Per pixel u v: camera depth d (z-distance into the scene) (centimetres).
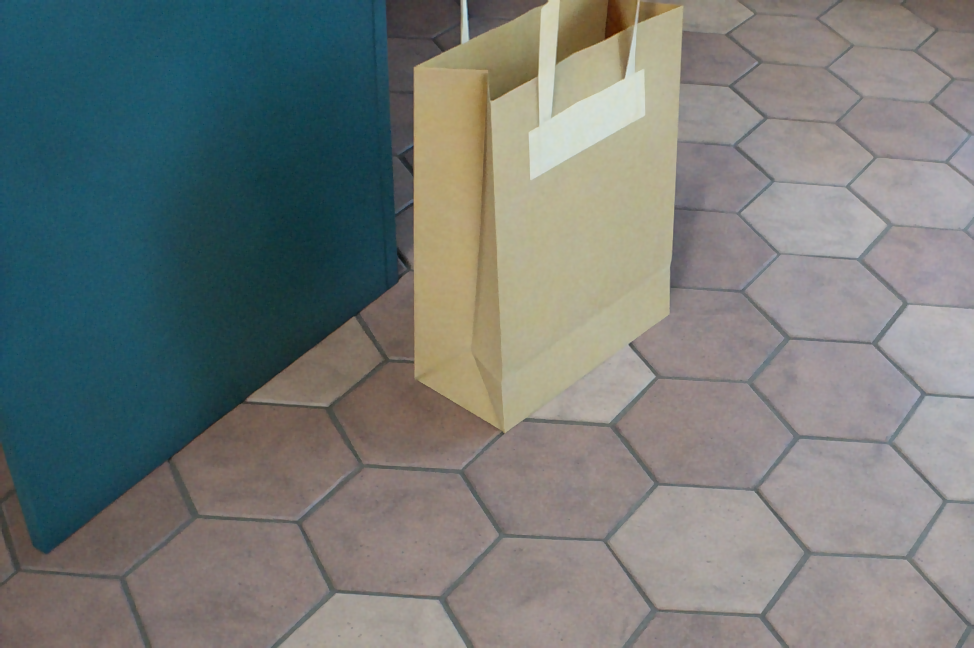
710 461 137.3
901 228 170.2
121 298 117.4
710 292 157.4
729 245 164.5
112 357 119.3
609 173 133.1
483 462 134.6
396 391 141.1
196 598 119.6
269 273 133.7
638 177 137.4
